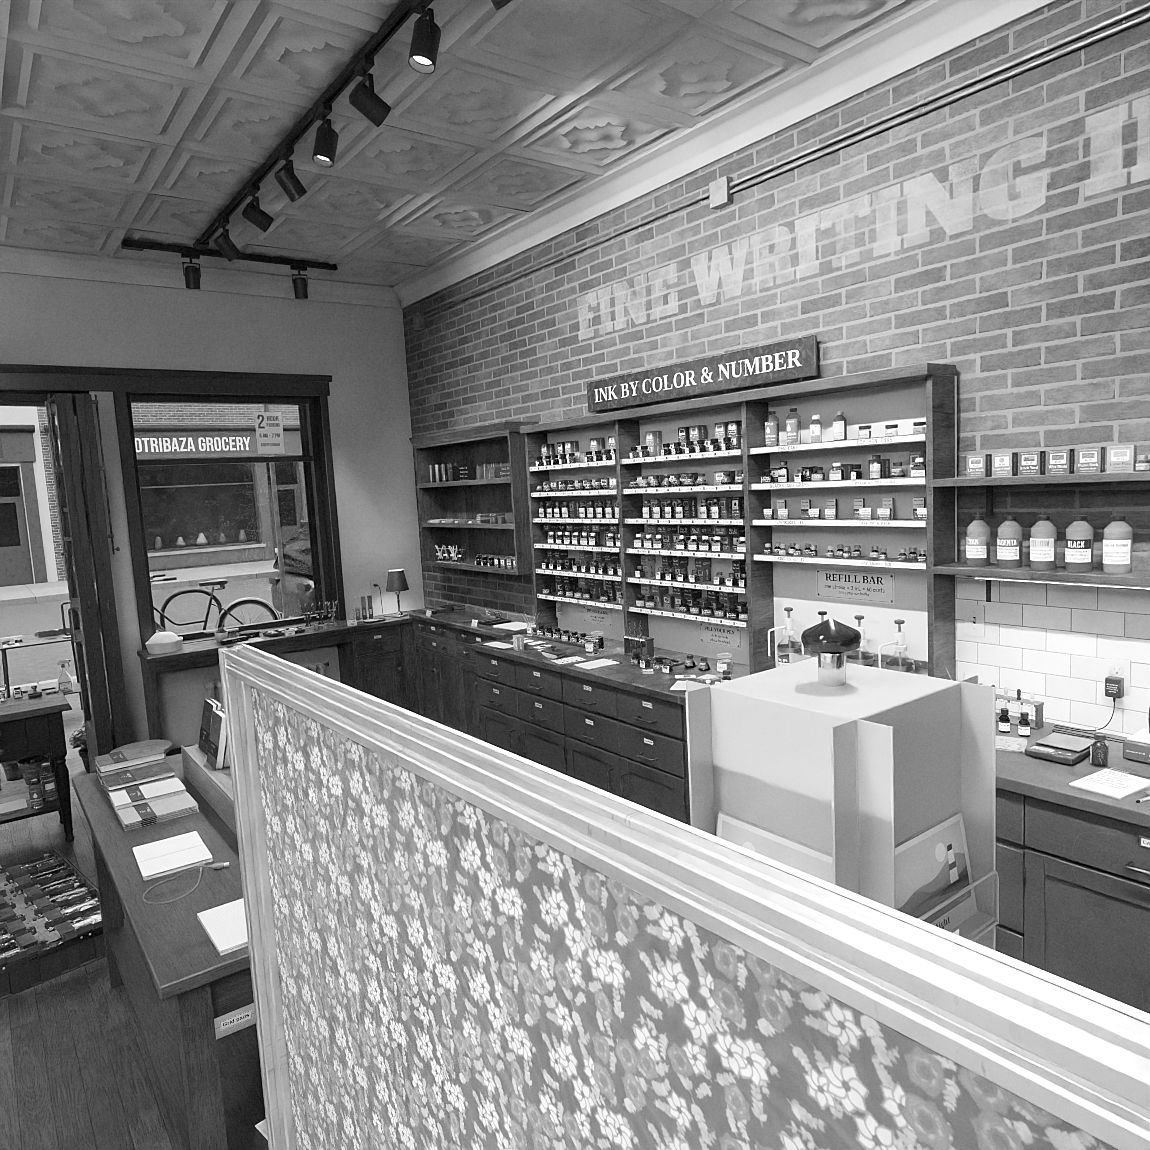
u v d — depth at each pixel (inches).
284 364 226.17
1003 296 107.67
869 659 126.26
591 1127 21.94
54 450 184.16
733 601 148.05
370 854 32.25
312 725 35.96
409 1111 31.95
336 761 34.10
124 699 193.75
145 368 205.76
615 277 168.17
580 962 21.51
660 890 16.85
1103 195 97.41
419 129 136.10
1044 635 106.84
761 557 136.16
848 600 130.17
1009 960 12.53
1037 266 103.95
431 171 155.46
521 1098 24.80
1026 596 108.13
